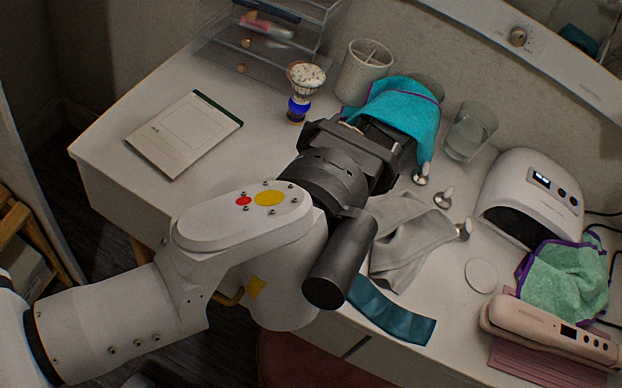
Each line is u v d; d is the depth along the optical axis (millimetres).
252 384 1135
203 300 302
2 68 1021
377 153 489
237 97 692
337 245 348
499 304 523
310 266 352
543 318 523
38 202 773
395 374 605
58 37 1144
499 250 642
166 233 323
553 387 520
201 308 304
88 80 1234
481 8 576
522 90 685
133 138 589
